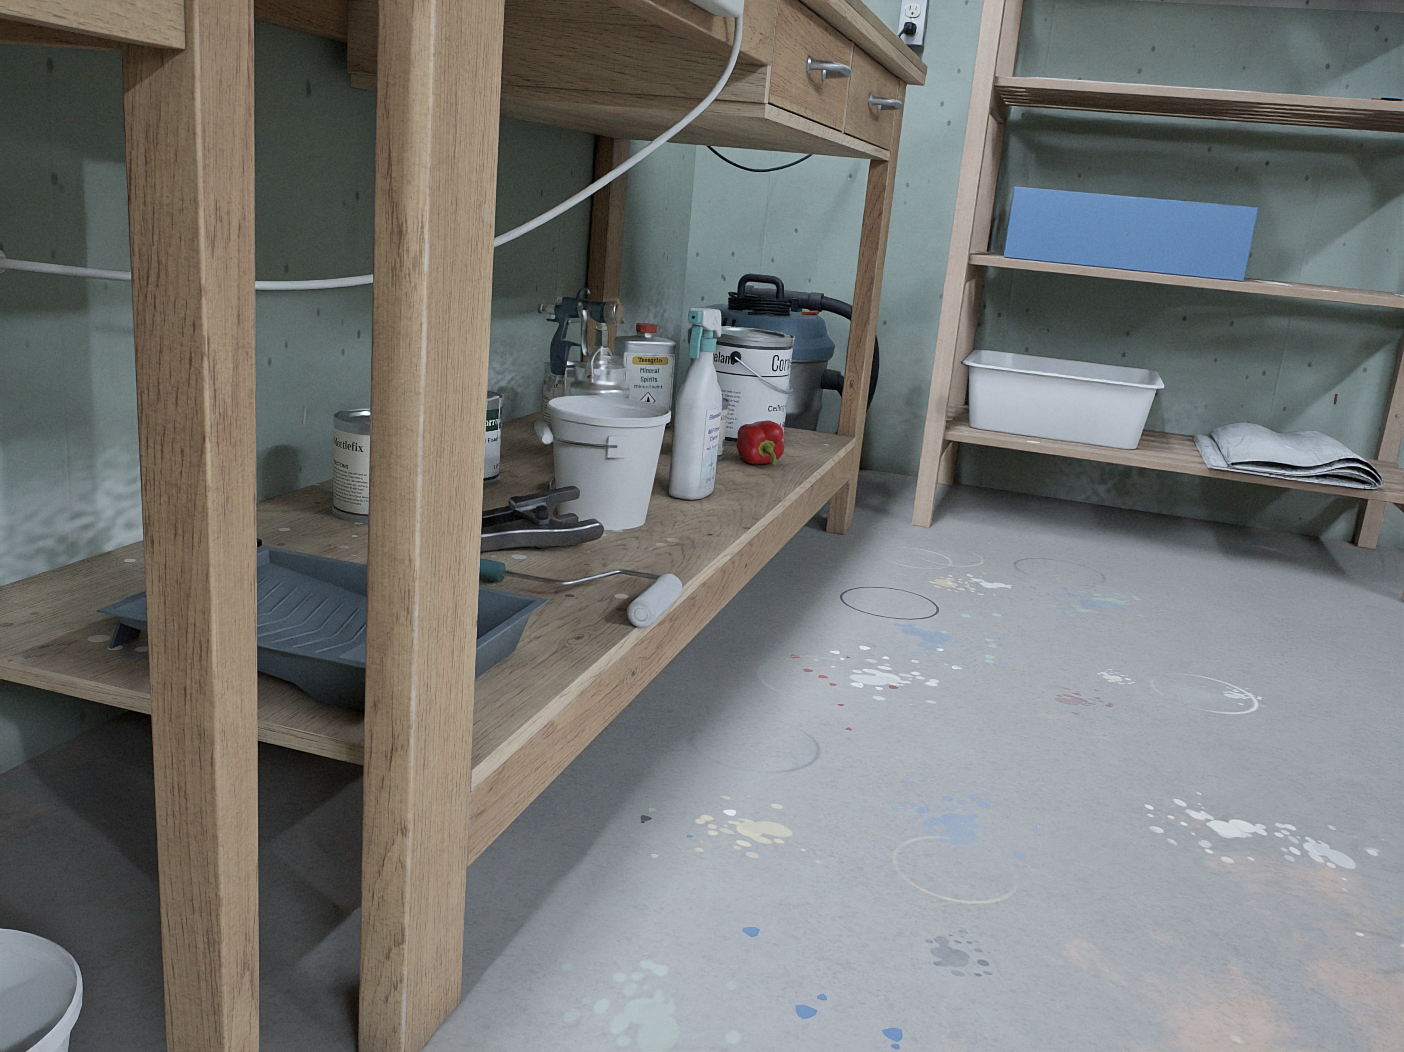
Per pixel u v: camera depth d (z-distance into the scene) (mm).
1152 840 1328
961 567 2300
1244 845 1336
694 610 1449
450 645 847
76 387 1258
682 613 1401
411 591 791
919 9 2760
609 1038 941
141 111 609
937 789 1400
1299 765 1557
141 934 1013
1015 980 1060
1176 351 2814
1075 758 1516
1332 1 2574
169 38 583
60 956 752
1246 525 2854
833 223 2977
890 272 2963
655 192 2804
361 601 1180
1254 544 2688
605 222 2448
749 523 1685
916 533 2515
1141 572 2381
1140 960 1107
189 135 605
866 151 2035
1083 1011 1027
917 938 1108
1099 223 2440
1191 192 2732
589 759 1394
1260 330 2753
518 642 1176
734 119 1485
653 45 1417
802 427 2764
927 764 1461
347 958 1007
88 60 1206
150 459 660
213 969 738
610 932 1075
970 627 1967
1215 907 1206
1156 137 2728
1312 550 2683
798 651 1791
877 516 2625
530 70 1467
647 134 2112
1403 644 2087
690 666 1696
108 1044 886
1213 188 2717
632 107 1449
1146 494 2904
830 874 1201
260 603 1127
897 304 2975
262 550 1217
